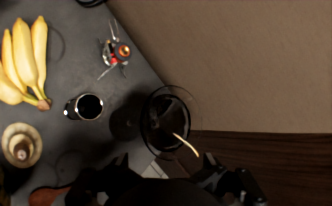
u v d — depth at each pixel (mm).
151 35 489
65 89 440
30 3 403
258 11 310
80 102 409
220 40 385
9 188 297
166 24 439
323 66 299
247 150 556
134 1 451
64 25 445
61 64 439
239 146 566
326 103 333
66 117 438
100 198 462
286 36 308
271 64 354
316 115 360
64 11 446
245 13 325
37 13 413
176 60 492
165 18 430
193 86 516
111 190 202
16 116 385
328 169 418
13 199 361
